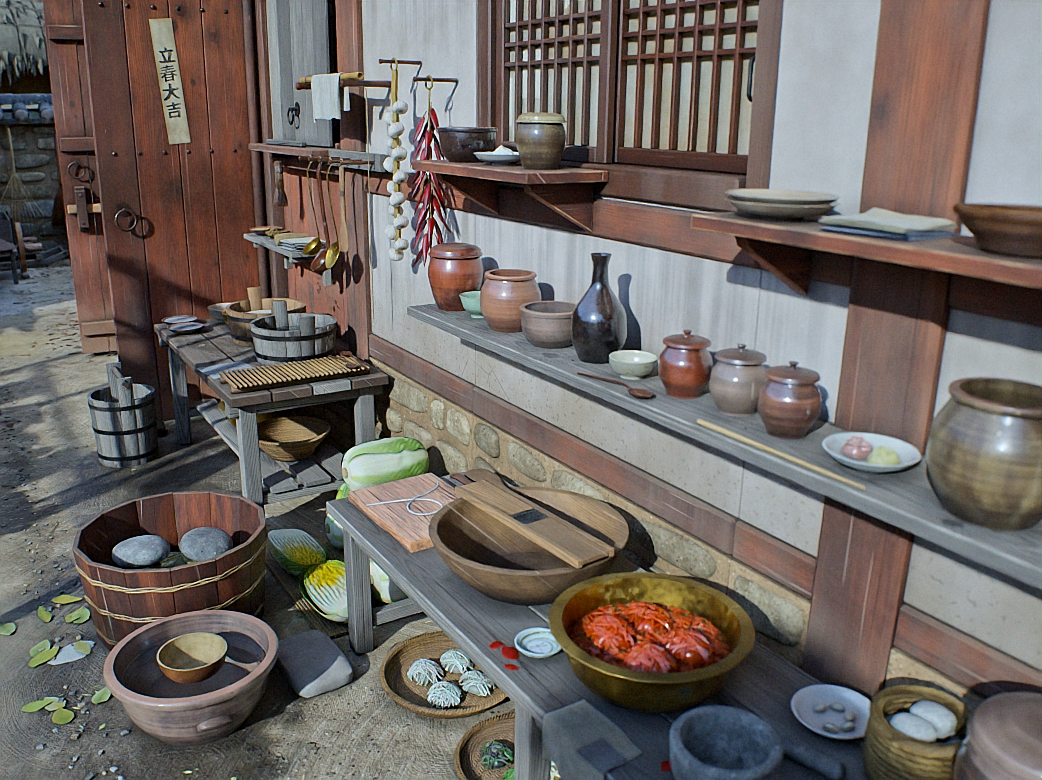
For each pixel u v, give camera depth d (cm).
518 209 244.7
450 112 271.4
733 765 139.8
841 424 161.6
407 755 212.5
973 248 121.9
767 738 135.1
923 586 155.1
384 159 303.7
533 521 198.5
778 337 175.2
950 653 150.5
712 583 200.4
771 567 183.9
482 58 252.4
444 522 205.8
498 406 270.3
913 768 130.9
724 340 188.0
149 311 413.3
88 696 230.5
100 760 207.3
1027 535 119.8
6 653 247.7
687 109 198.5
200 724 207.0
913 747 130.1
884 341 151.3
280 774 205.1
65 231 924.5
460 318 243.6
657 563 216.3
